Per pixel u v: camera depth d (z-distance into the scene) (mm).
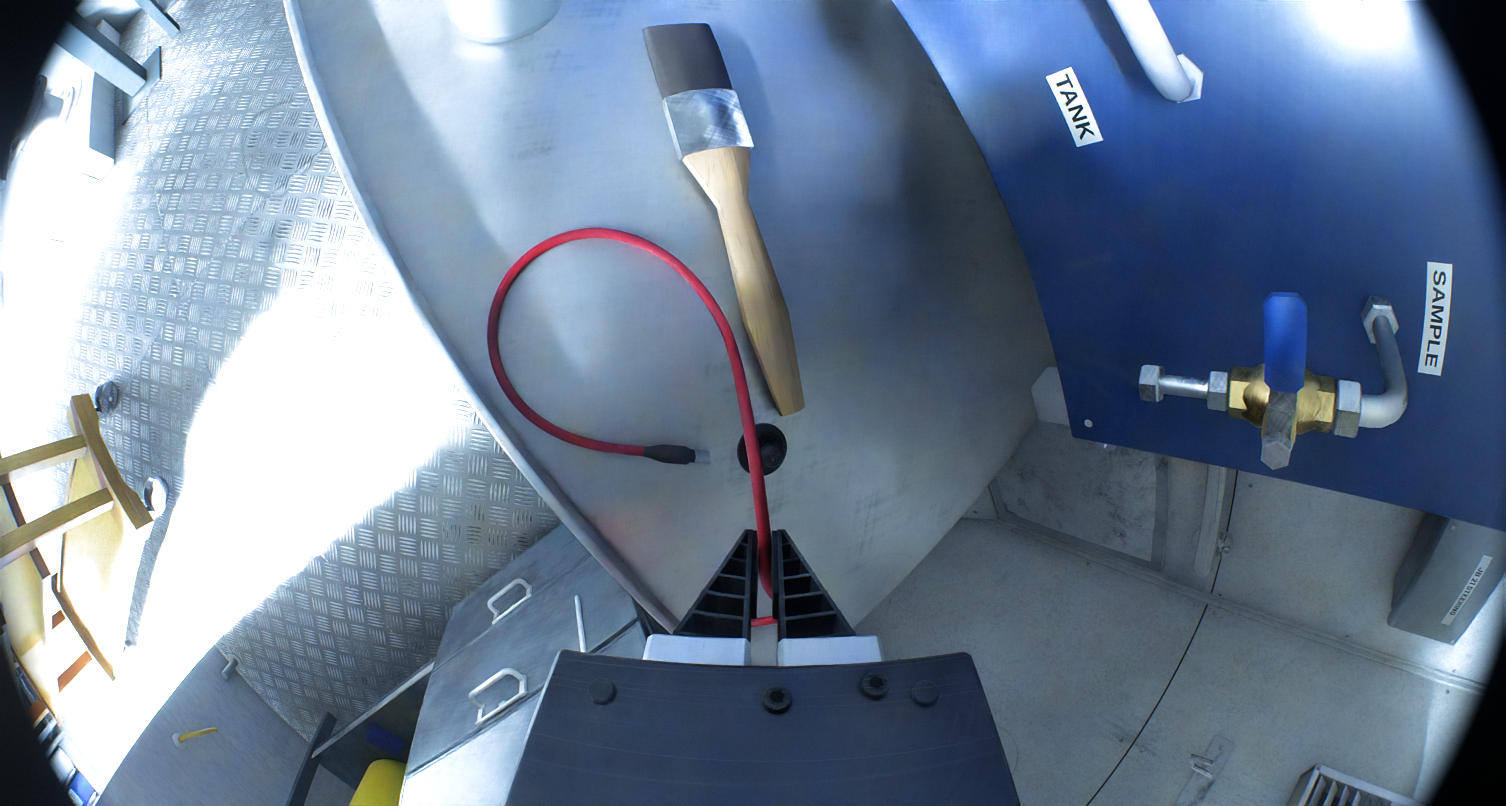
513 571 865
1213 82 88
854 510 272
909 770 62
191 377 531
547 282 186
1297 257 93
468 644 661
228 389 603
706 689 82
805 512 257
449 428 897
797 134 226
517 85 163
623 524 214
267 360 659
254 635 634
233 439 619
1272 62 54
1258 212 104
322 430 751
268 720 579
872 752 67
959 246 286
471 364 176
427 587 894
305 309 699
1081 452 577
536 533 1007
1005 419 327
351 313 759
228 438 610
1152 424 230
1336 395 64
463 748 402
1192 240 147
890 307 265
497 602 764
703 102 188
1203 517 363
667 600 228
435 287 165
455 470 911
